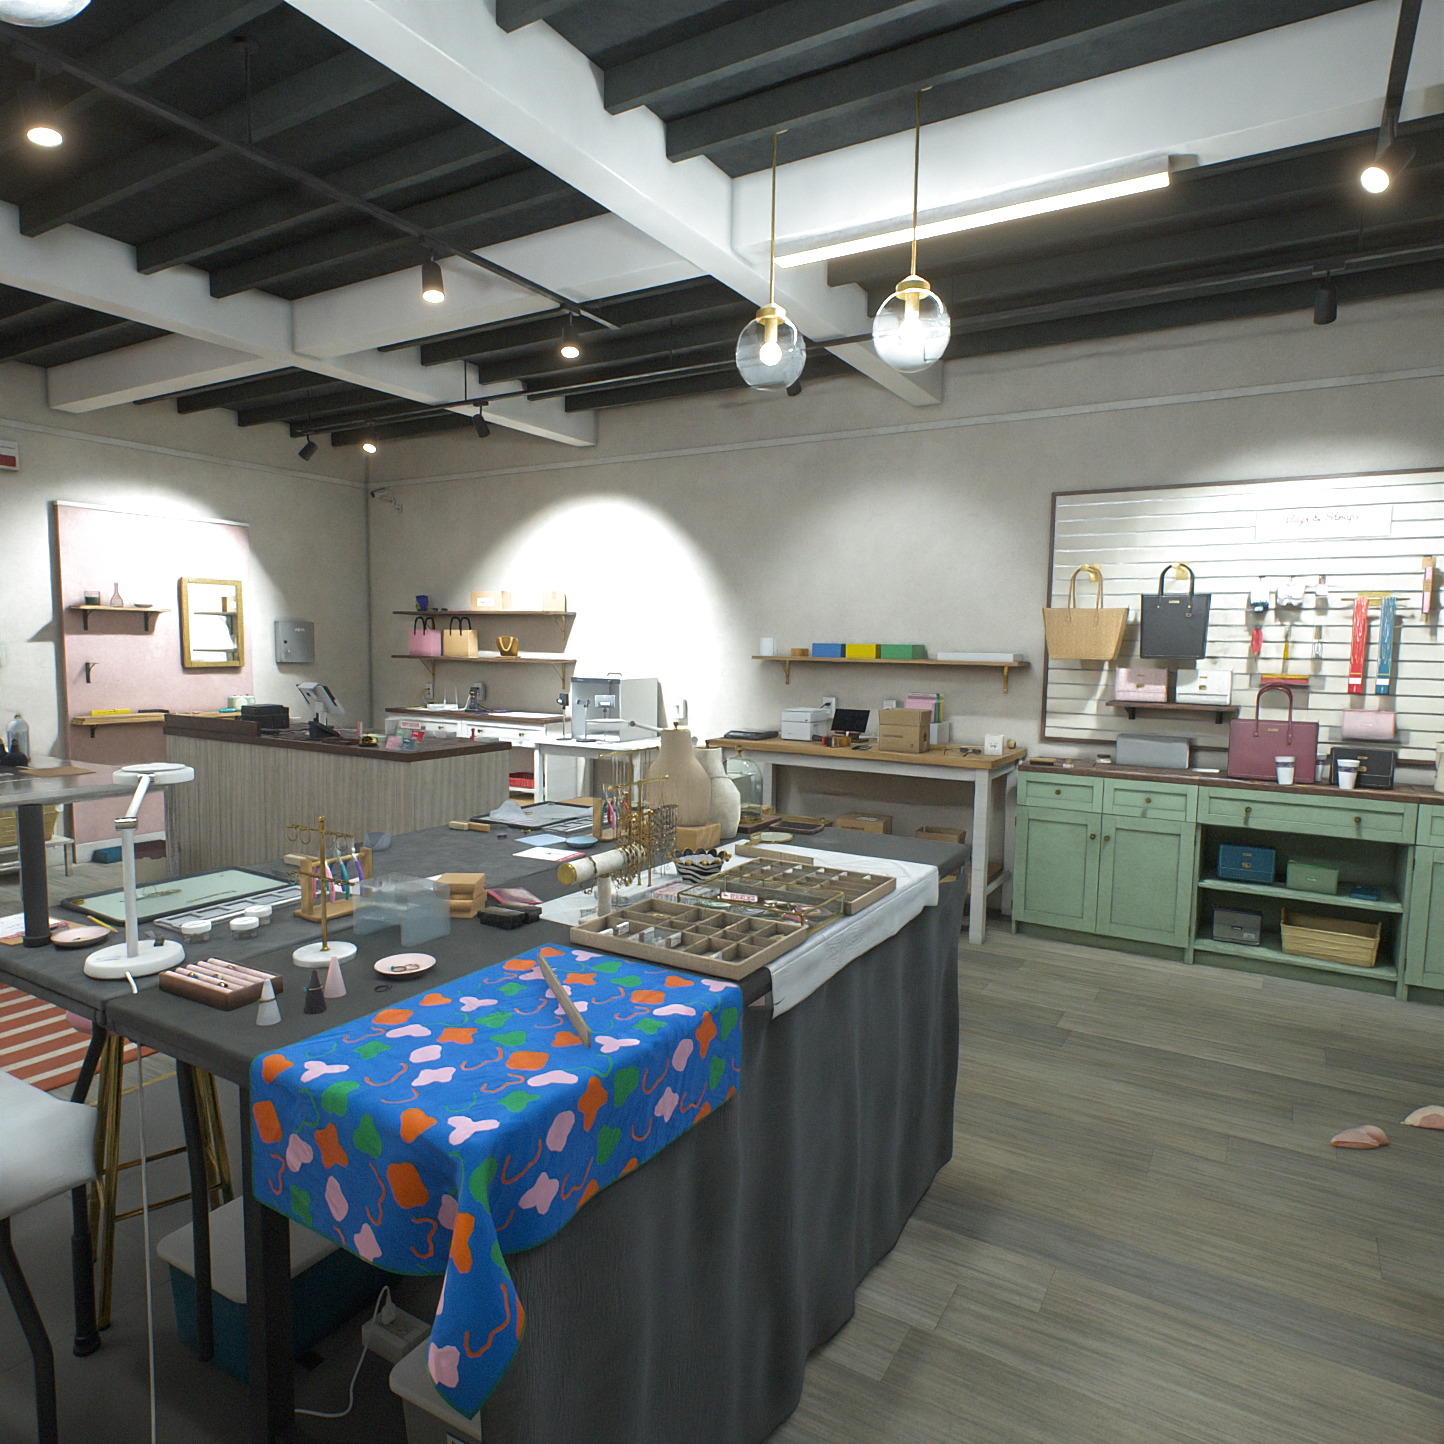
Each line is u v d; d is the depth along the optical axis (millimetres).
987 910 5127
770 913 1843
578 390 5548
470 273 3804
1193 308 4189
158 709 6202
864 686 5472
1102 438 4716
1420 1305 2082
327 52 2518
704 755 2575
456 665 7177
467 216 3275
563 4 2164
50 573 5673
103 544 5873
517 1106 1090
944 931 2454
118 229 3646
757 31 2337
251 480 6719
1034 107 2662
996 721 5092
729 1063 1462
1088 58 2494
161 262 3722
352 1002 1399
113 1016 1380
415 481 7252
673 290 3923
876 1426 1738
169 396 5812
